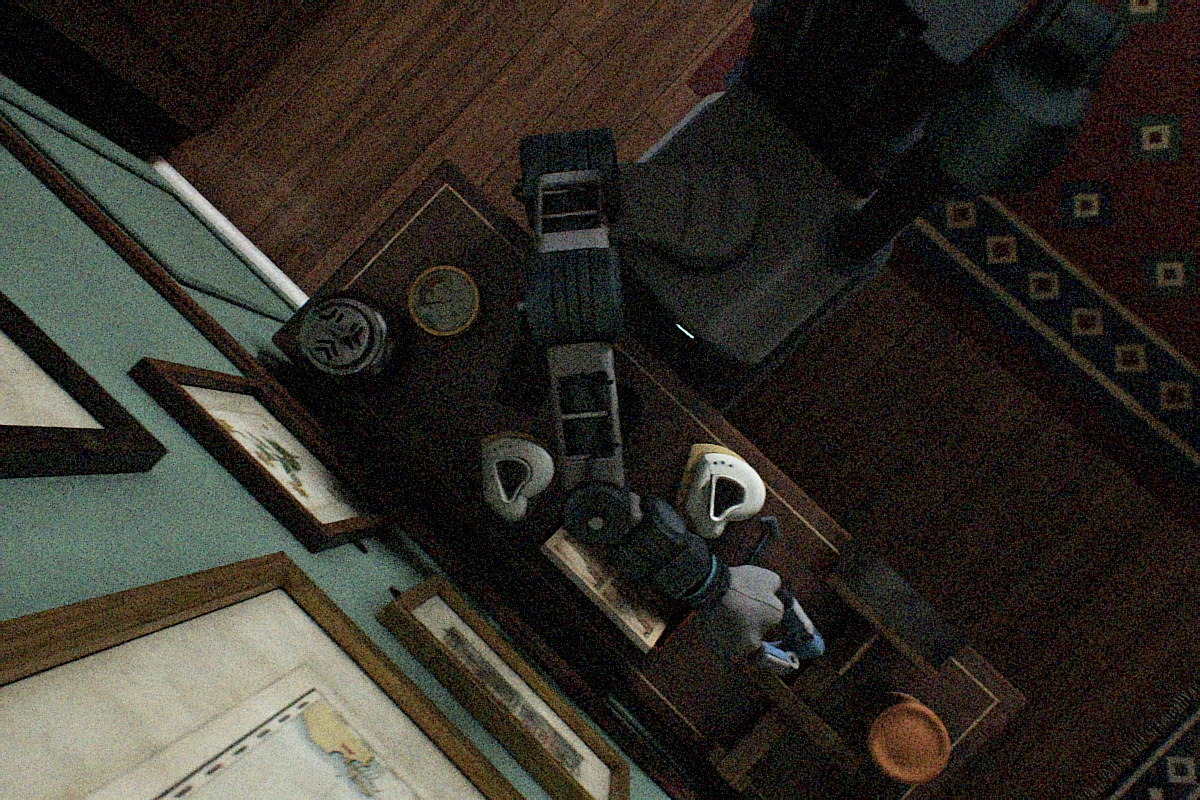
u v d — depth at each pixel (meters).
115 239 1.270
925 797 1.315
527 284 1.010
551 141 1.221
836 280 1.397
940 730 1.258
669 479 1.358
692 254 1.337
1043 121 0.696
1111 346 2.112
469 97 2.229
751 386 1.904
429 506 1.459
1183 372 2.101
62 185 1.280
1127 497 2.096
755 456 1.353
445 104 2.231
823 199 1.405
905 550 2.114
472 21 2.238
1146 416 2.099
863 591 1.246
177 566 0.665
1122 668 2.077
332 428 1.367
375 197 2.228
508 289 1.387
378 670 0.735
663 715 1.340
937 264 2.142
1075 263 2.126
